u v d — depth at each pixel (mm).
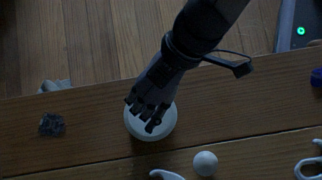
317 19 1541
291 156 940
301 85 977
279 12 1712
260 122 962
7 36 1870
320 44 1058
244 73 769
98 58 1821
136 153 961
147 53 1814
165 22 1844
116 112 986
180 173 945
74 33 1855
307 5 1556
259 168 938
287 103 969
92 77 1802
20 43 1858
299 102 968
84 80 1801
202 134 963
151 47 1820
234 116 969
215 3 682
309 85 976
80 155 967
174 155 955
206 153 915
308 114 960
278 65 992
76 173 958
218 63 779
